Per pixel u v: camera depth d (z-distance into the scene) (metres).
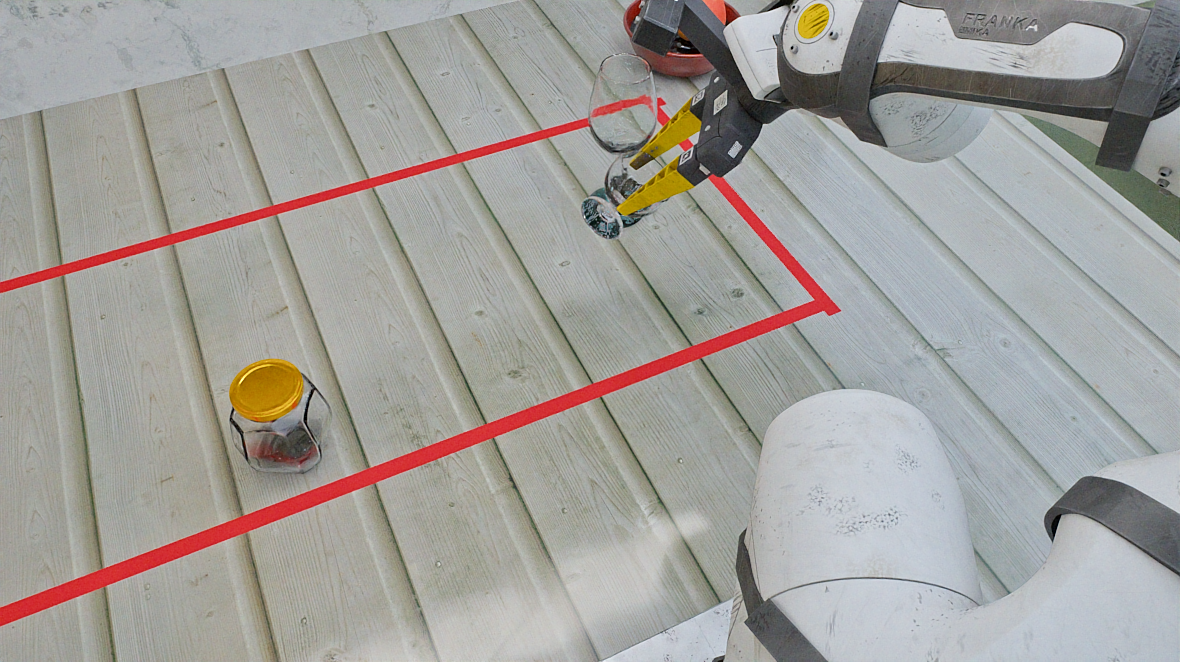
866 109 0.559
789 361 0.973
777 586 0.416
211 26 1.243
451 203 1.121
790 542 0.421
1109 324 1.019
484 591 0.796
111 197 1.113
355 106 1.244
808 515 0.422
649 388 0.944
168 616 0.774
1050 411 0.938
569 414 0.921
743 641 0.501
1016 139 1.234
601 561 0.817
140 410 0.910
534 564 0.814
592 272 1.051
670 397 0.938
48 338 0.967
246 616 0.776
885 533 0.403
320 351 0.965
